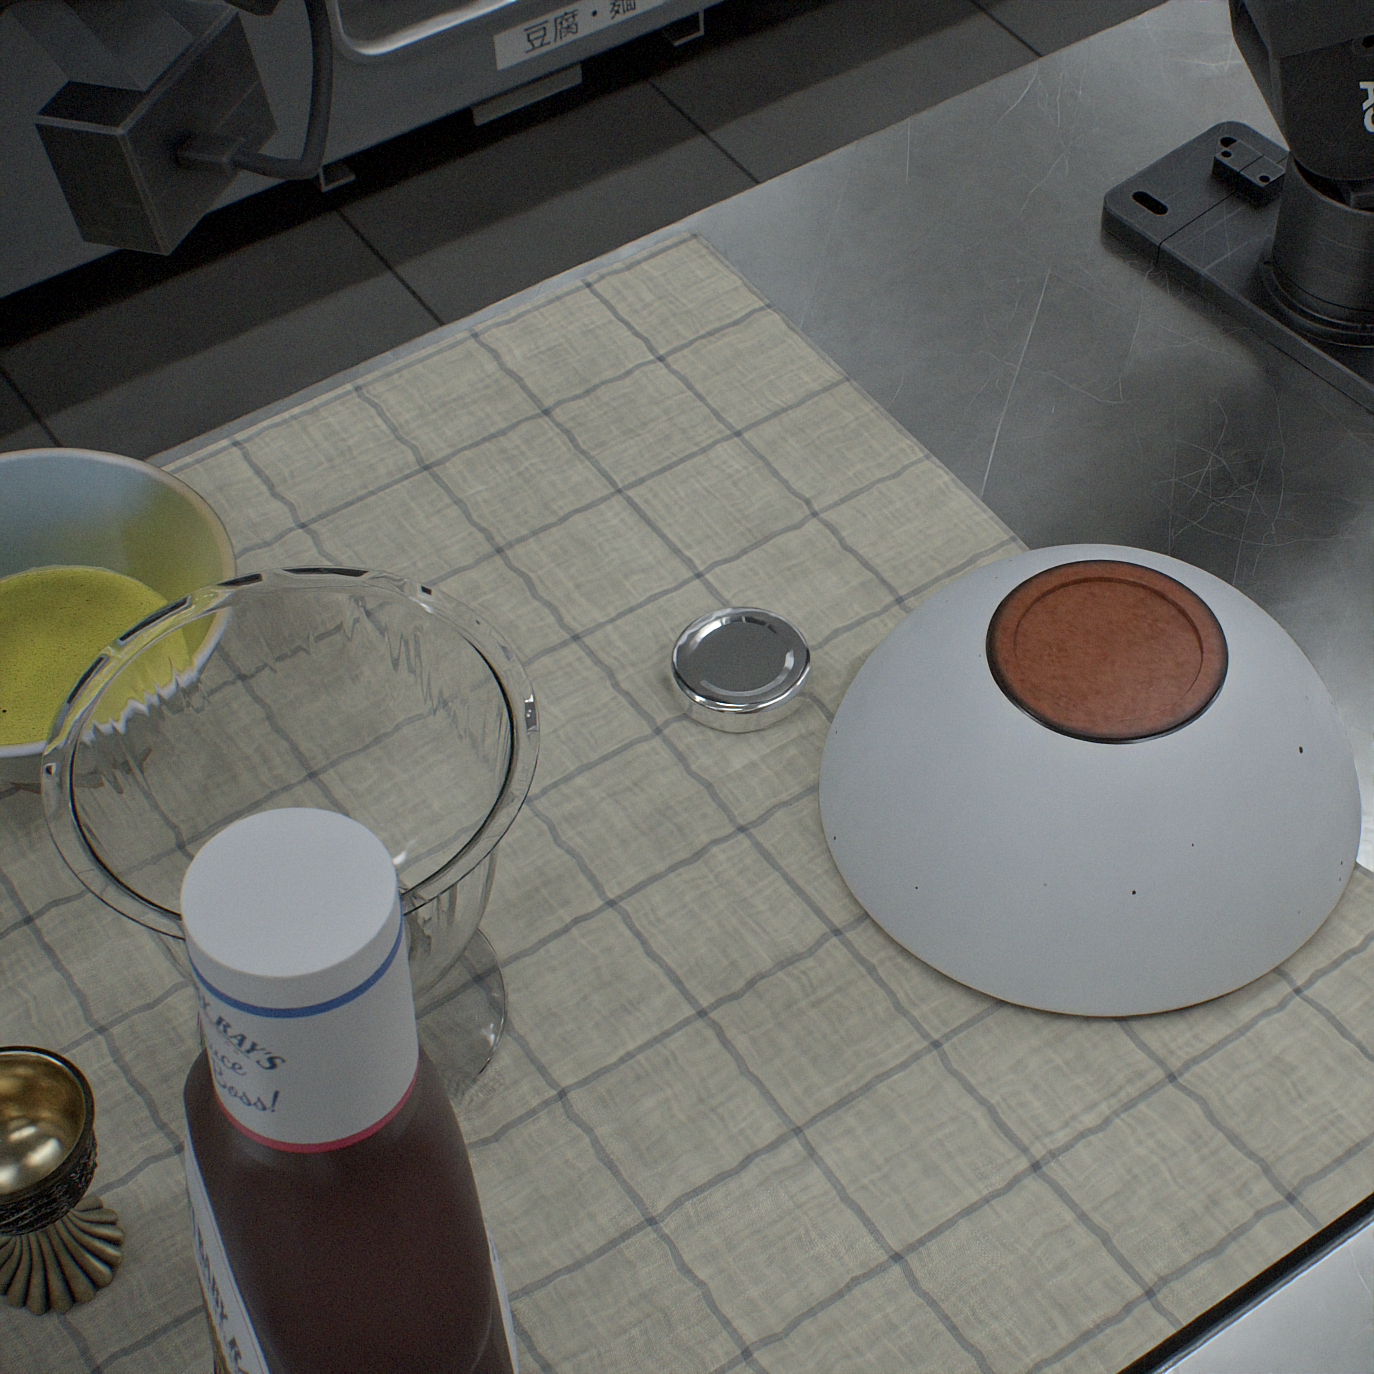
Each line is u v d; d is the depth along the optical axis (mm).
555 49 2090
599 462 920
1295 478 927
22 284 1919
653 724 846
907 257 995
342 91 1987
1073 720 762
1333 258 936
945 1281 724
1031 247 1001
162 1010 772
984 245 1001
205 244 2187
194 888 509
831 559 894
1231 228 995
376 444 922
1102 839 757
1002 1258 729
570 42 2095
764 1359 708
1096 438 936
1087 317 977
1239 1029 779
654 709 850
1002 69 2369
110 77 791
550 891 803
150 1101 752
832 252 995
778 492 913
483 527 899
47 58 1814
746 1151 748
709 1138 750
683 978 785
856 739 804
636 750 839
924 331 969
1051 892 761
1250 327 975
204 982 509
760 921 799
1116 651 782
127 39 790
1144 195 1009
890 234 1003
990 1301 721
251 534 893
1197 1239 735
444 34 2008
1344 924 804
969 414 942
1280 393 954
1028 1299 721
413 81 2022
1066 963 767
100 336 2113
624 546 895
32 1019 769
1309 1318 721
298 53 1940
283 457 917
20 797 820
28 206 1880
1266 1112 761
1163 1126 757
